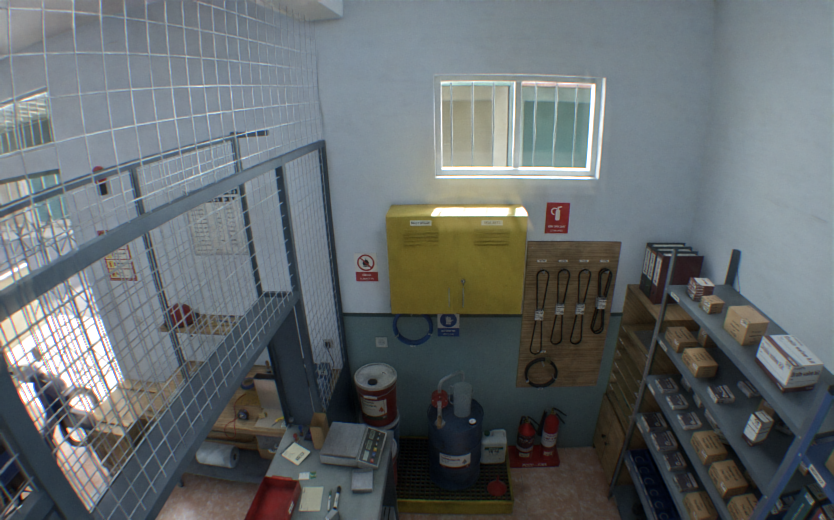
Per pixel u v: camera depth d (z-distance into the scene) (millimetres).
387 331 2990
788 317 1659
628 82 2271
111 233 832
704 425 1964
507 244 2411
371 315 2947
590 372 3033
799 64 1452
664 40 2156
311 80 2361
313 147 2282
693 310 1897
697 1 2041
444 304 2583
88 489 2723
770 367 1371
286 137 2497
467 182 2559
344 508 1897
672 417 2049
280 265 2833
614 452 2804
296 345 2209
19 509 507
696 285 1950
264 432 2520
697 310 1895
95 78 2353
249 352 1581
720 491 1551
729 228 2159
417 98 2381
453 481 2800
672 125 2346
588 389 3114
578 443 3337
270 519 1807
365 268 2808
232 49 2293
